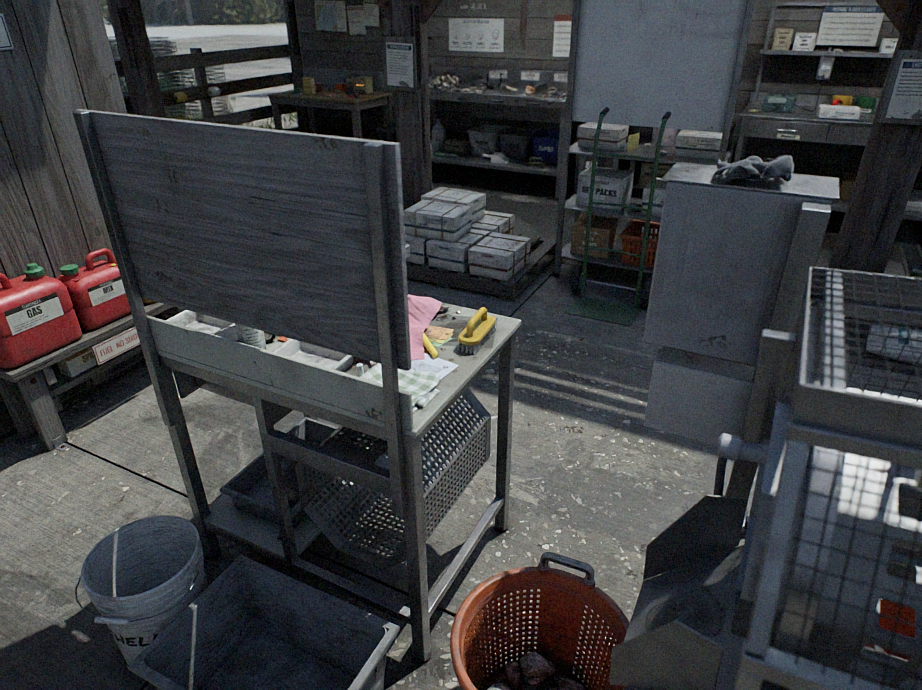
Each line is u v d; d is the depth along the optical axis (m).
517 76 6.336
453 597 2.063
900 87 3.206
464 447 1.863
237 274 1.478
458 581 2.119
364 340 1.380
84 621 1.993
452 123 6.944
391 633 1.646
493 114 6.313
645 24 3.475
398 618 1.823
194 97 6.609
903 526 0.828
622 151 3.943
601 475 2.580
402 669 1.845
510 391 2.013
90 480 2.572
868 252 3.618
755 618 0.793
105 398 3.094
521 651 1.812
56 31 2.630
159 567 1.965
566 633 1.751
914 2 3.118
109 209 1.562
